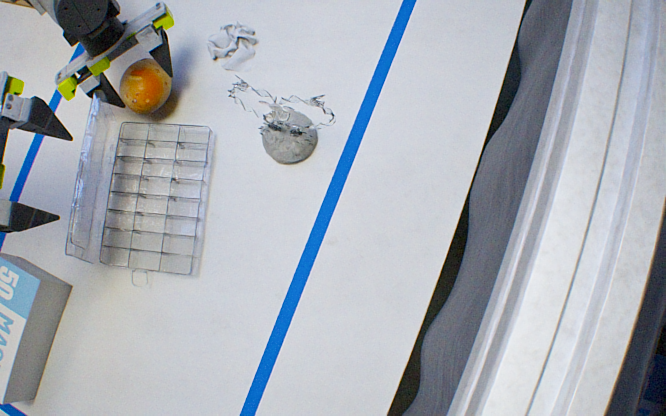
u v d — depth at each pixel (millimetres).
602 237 170
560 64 209
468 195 1632
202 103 781
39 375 708
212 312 729
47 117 499
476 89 775
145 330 727
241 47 776
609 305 157
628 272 159
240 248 744
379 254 738
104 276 741
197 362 718
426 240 739
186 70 792
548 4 638
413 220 744
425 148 761
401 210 747
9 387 629
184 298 733
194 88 786
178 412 706
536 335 157
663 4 176
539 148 201
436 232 741
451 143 762
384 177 756
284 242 744
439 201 748
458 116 768
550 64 500
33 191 766
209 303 731
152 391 712
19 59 808
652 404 560
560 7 588
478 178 718
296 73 786
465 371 190
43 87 796
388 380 708
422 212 746
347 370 712
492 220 591
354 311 725
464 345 448
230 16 806
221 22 804
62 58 804
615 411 165
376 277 732
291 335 722
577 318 166
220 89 784
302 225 747
